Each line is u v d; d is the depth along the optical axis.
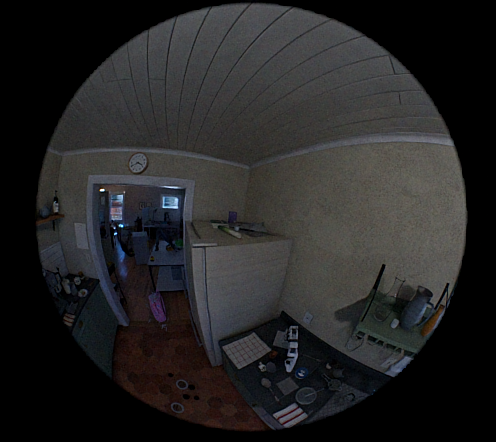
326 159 0.693
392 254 0.341
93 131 0.265
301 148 0.829
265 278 0.805
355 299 0.463
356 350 0.299
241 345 0.598
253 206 1.438
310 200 0.818
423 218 0.201
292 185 0.961
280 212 1.072
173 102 0.372
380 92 0.127
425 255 0.170
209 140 0.858
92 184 0.550
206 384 0.446
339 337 0.448
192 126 0.633
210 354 0.650
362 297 0.430
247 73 0.253
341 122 0.412
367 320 0.248
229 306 0.679
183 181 1.140
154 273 2.342
